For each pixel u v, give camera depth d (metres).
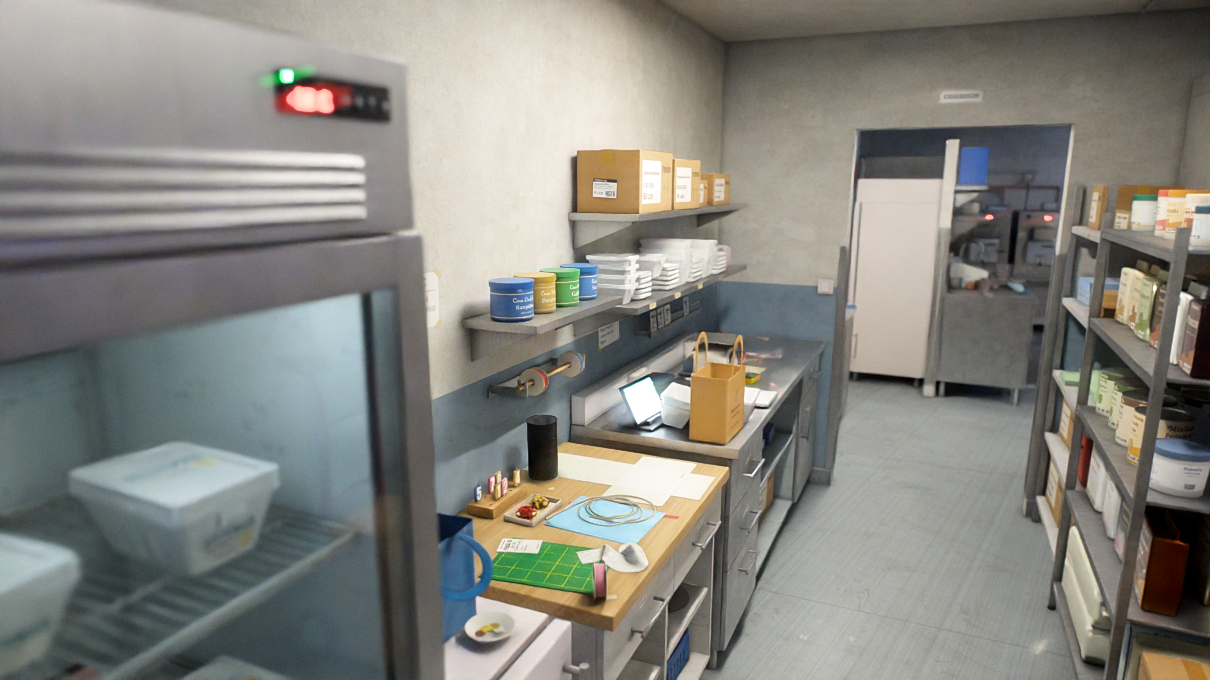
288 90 0.726
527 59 2.373
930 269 6.530
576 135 2.727
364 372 0.937
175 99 0.629
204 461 0.940
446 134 2.028
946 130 9.814
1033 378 7.126
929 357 6.435
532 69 2.406
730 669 2.856
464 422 2.230
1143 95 3.594
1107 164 3.705
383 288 0.873
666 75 3.508
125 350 1.116
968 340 6.292
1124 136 3.655
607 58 2.908
